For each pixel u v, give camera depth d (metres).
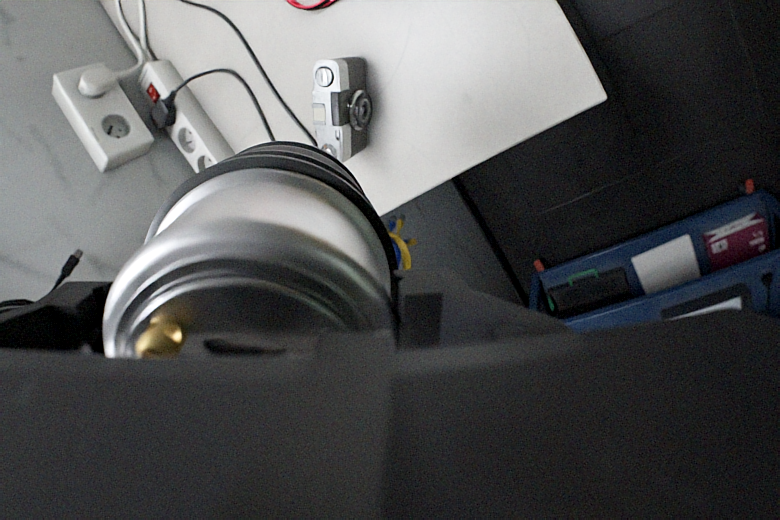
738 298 0.707
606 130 1.015
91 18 0.396
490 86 0.319
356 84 0.338
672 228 0.978
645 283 1.111
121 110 0.383
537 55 0.286
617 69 0.899
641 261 1.077
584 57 0.271
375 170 0.419
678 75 0.825
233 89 0.423
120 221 0.387
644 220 1.116
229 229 0.063
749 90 0.740
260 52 0.380
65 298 0.064
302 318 0.066
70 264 0.285
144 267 0.062
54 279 0.306
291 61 0.375
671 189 1.018
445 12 0.293
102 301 0.073
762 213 0.811
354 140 0.366
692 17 0.715
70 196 0.340
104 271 0.355
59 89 0.324
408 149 0.389
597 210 1.172
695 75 0.801
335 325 0.068
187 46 0.407
